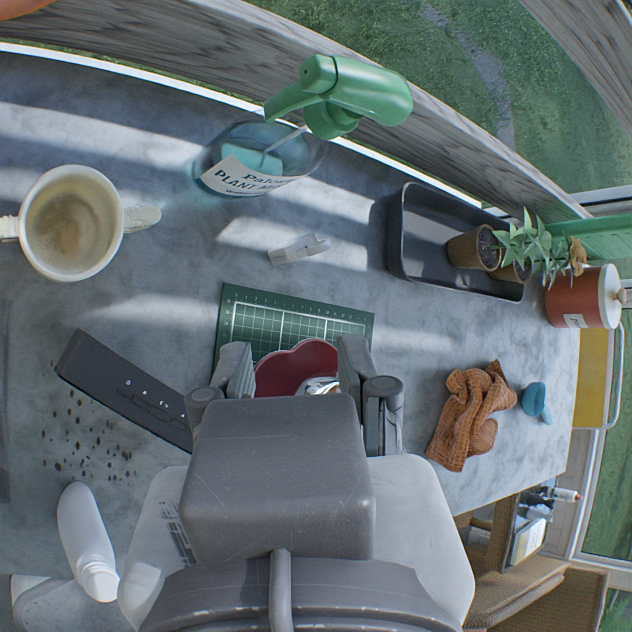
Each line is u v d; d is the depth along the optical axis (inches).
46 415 11.91
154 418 11.76
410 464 4.03
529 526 56.52
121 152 13.54
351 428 3.29
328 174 18.60
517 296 25.22
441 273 22.46
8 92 10.89
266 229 16.83
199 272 15.25
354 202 19.38
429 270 21.91
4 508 10.60
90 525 9.40
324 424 3.35
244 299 16.10
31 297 11.81
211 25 11.70
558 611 57.58
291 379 16.89
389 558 2.99
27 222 11.25
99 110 12.98
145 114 13.99
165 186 14.52
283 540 2.61
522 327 27.55
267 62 13.87
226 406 3.63
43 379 11.94
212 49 13.05
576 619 54.45
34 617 28.12
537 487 65.79
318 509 2.56
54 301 12.27
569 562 60.65
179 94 14.72
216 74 14.67
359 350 7.55
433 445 21.82
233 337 15.81
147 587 2.71
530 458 28.57
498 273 24.11
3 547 10.30
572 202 24.09
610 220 20.78
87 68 12.56
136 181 13.90
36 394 11.76
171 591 2.60
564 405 31.95
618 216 20.40
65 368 10.42
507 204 25.22
